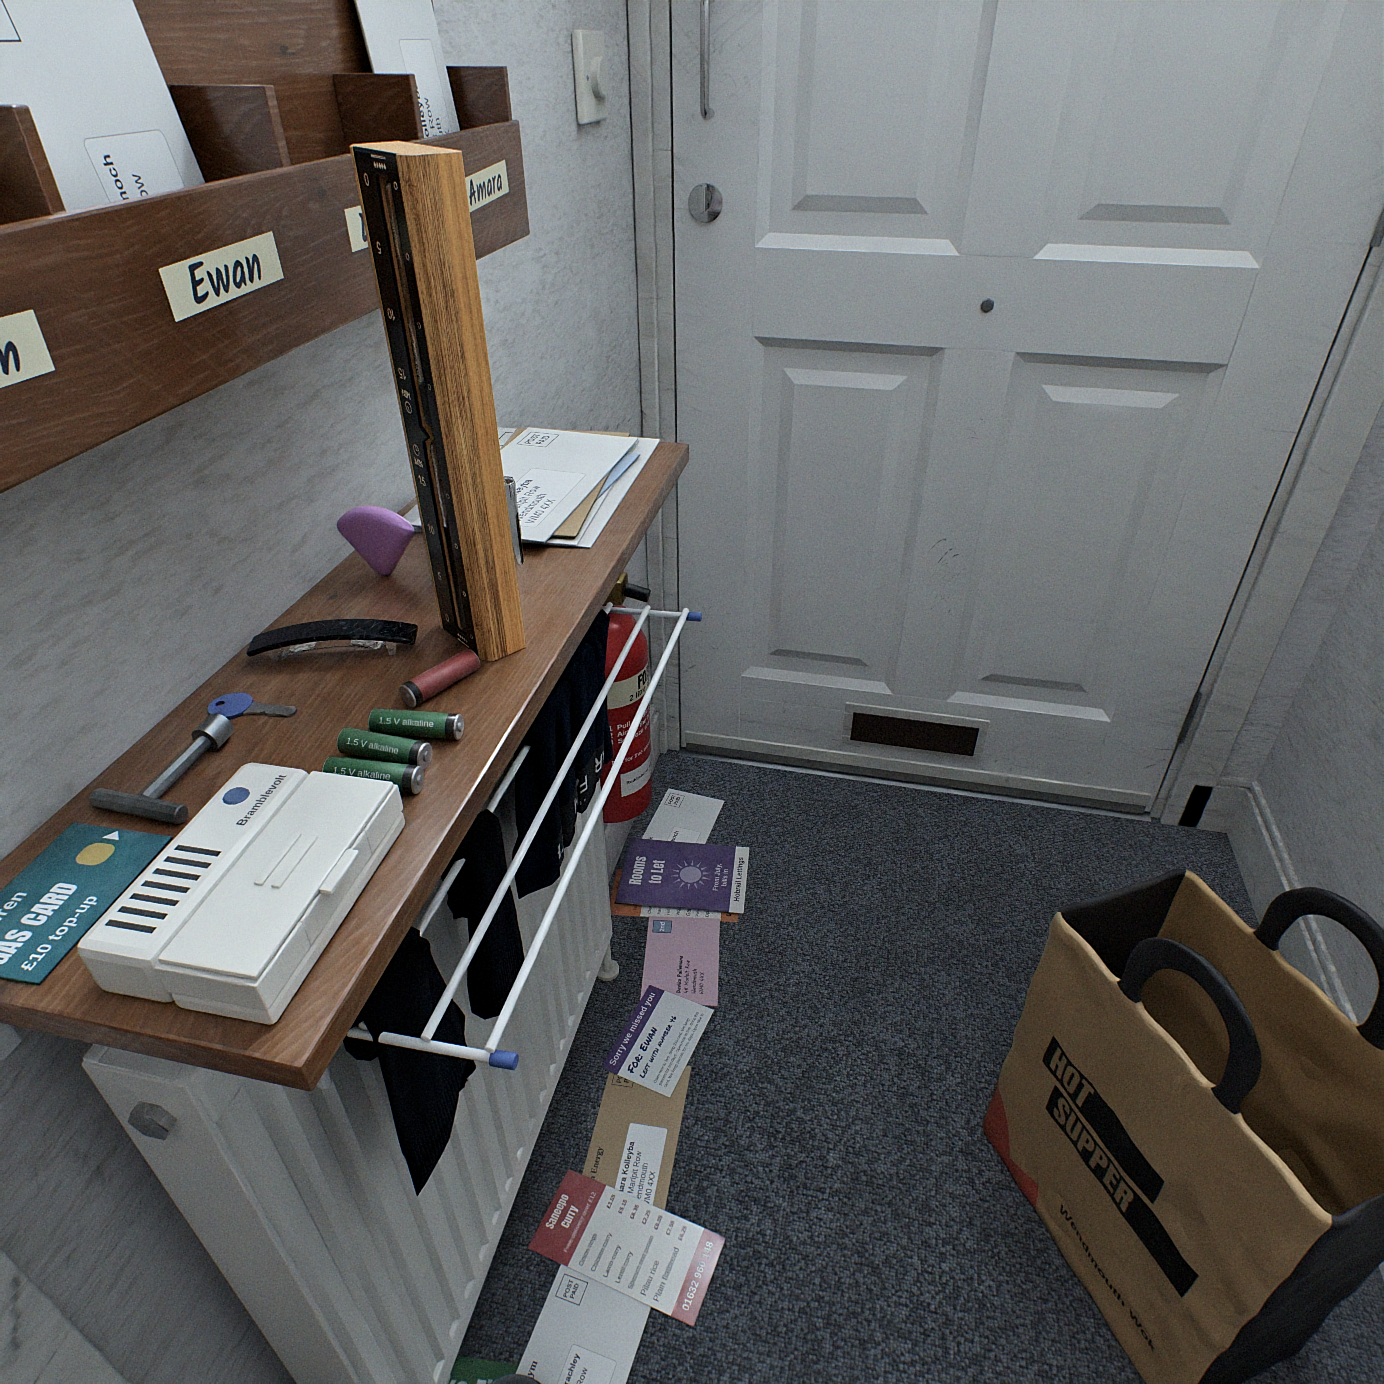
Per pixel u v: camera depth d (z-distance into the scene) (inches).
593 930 46.33
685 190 49.13
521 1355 39.07
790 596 62.08
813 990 53.93
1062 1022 38.64
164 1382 23.64
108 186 16.52
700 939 56.79
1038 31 42.20
